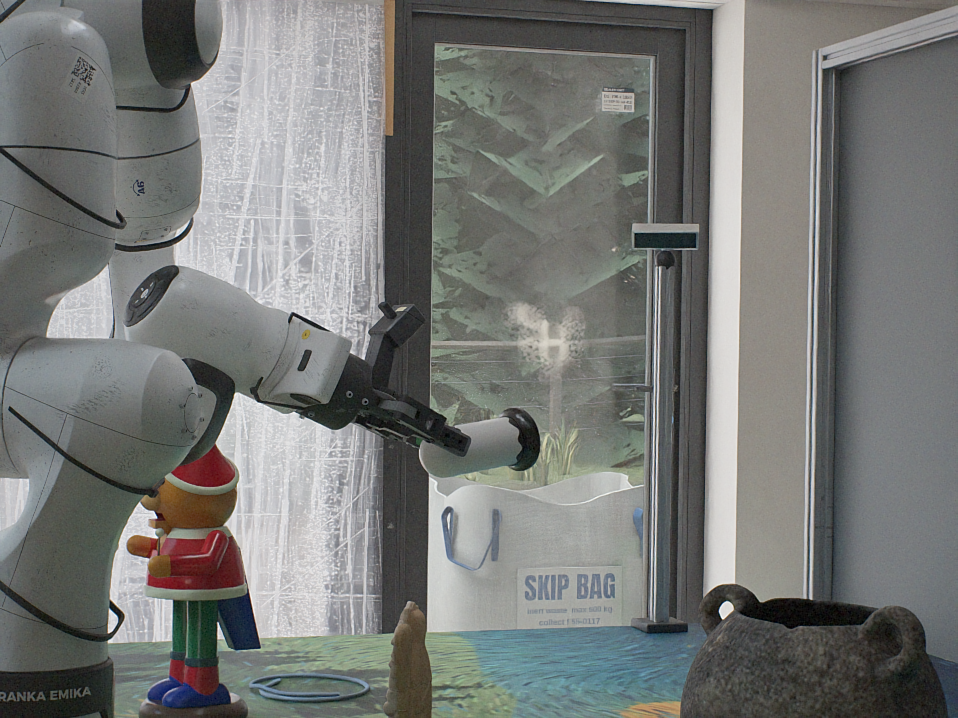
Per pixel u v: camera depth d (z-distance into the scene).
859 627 1.327
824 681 1.298
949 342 2.276
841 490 2.542
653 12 5.375
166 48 1.441
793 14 5.254
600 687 2.063
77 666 1.371
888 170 2.425
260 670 2.138
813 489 2.558
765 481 5.257
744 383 5.233
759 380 5.246
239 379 1.691
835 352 2.562
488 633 2.427
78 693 1.365
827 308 2.562
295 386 1.681
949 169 2.280
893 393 2.407
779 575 5.275
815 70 2.565
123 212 1.590
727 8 5.325
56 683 1.356
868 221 2.476
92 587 1.378
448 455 1.801
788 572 5.283
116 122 1.413
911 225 2.367
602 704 1.968
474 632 2.434
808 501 2.574
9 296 1.369
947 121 2.285
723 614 5.312
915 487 2.351
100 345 1.365
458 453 1.797
